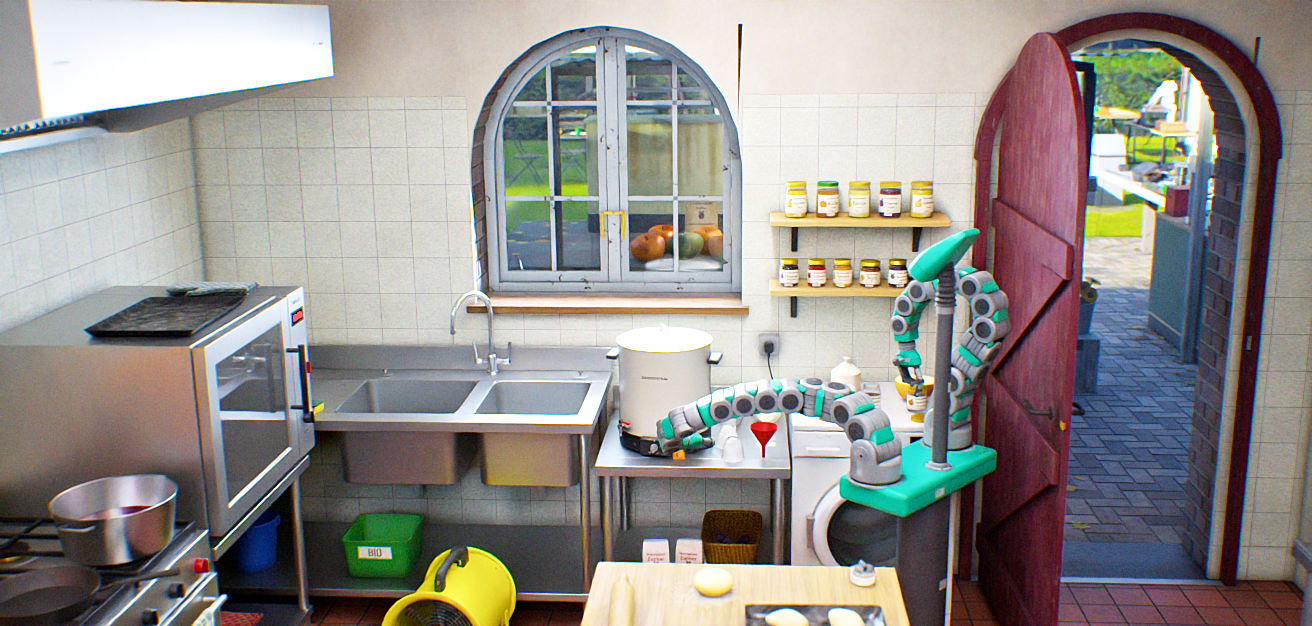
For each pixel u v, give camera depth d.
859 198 4.666
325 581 4.709
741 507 5.157
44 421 3.577
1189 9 4.594
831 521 4.495
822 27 4.701
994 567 4.707
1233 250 4.850
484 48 4.808
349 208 4.987
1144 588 5.010
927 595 4.034
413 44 4.823
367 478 4.615
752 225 4.888
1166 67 21.950
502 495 5.221
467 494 5.231
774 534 4.486
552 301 5.073
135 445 3.574
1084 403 7.391
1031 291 4.236
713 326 4.991
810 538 4.514
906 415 4.542
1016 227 4.357
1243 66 4.566
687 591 3.065
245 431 3.804
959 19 4.659
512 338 5.062
